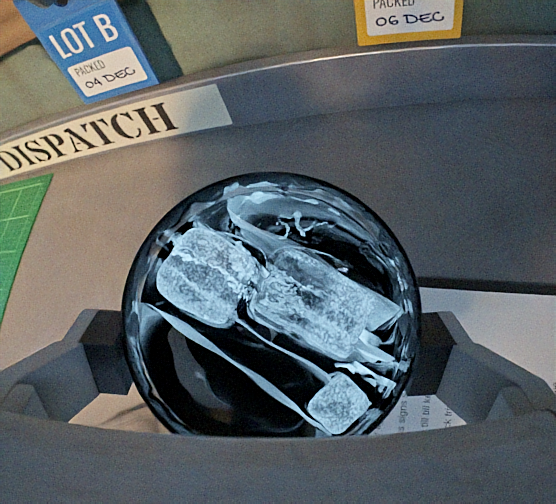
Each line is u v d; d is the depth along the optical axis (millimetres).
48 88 377
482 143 326
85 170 435
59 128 395
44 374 75
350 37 333
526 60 300
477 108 347
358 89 354
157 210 373
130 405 281
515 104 340
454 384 87
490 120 337
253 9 309
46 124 389
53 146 422
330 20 318
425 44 307
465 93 347
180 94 362
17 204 438
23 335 338
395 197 319
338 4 302
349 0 298
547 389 68
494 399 77
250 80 348
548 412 55
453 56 310
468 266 275
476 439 51
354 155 351
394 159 338
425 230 298
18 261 386
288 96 365
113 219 382
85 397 87
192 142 410
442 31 260
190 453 50
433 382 92
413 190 318
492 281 265
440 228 296
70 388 82
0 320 352
